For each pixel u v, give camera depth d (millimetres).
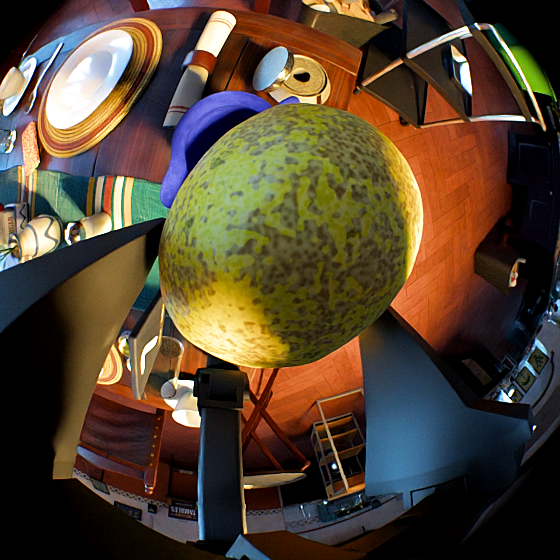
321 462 1562
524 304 2333
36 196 201
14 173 159
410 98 695
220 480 138
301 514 1680
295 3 294
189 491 1765
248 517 1545
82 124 181
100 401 514
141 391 126
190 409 339
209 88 207
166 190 148
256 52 189
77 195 226
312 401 1700
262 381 1482
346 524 1380
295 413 1758
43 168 188
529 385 2090
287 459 2456
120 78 166
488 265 1168
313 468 2275
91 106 163
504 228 1194
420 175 1021
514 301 2148
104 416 475
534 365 2239
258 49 187
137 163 232
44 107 132
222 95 130
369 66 623
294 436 2021
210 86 206
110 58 137
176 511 1270
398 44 534
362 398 1851
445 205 1120
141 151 227
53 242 211
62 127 158
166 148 232
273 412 1698
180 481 1888
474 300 1620
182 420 363
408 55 324
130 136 214
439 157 979
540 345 2257
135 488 1393
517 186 1018
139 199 251
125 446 419
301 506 1765
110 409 512
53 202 218
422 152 962
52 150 179
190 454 2096
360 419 2115
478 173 1042
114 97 178
